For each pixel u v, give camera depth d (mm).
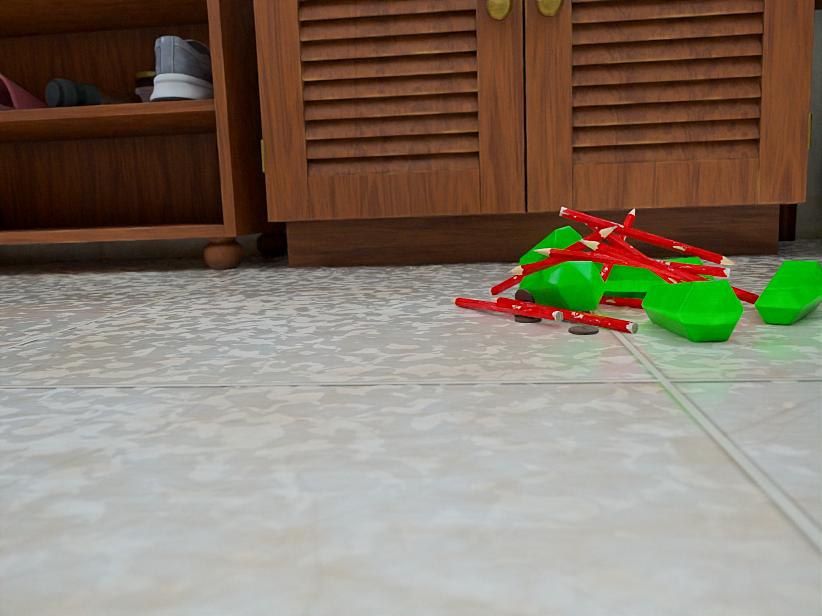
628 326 459
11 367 427
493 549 184
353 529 198
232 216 1018
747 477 223
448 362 397
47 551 192
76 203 1367
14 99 1183
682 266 534
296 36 931
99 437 288
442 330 496
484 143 927
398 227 1015
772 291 466
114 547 193
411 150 941
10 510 219
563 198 928
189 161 1331
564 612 155
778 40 872
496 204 938
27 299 772
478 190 938
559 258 565
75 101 1084
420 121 941
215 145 1321
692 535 187
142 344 486
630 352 405
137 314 628
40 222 1381
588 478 227
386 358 413
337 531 197
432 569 175
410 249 1018
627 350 410
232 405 327
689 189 910
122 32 1307
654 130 911
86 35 1315
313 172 960
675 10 882
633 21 899
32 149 1360
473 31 922
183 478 240
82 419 314
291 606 161
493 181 934
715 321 413
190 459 258
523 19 928
